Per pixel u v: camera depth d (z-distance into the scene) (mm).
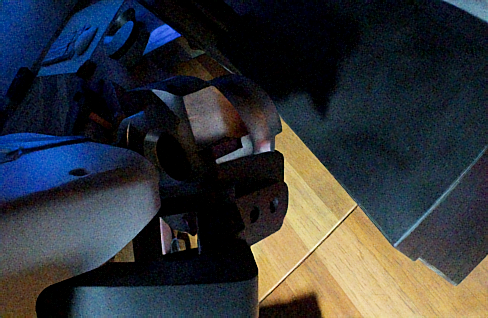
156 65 820
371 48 277
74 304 84
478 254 289
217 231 109
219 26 456
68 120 997
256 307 92
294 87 310
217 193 127
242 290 88
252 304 91
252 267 94
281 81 322
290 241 444
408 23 264
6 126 1569
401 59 257
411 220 211
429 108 230
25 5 1571
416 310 326
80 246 85
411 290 337
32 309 76
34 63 1693
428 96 233
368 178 239
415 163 223
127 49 856
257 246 469
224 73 652
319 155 269
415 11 264
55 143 124
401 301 339
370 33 283
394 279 352
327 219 426
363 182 240
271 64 339
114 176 95
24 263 74
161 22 903
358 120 261
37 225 77
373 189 234
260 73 343
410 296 335
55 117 1121
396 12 275
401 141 234
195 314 88
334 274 394
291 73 319
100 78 1000
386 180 231
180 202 121
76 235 84
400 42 263
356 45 287
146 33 883
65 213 82
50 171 93
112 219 91
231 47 387
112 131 731
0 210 73
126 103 760
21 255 74
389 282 354
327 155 265
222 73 656
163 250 536
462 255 272
